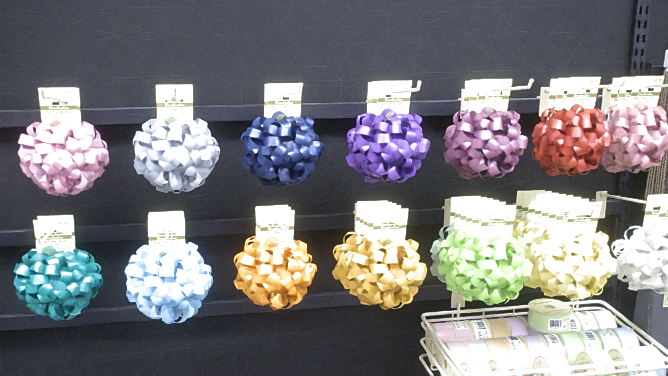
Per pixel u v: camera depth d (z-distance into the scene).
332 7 1.415
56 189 1.246
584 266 1.299
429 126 1.504
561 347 1.457
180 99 1.370
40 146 1.220
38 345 1.462
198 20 1.376
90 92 1.371
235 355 1.542
